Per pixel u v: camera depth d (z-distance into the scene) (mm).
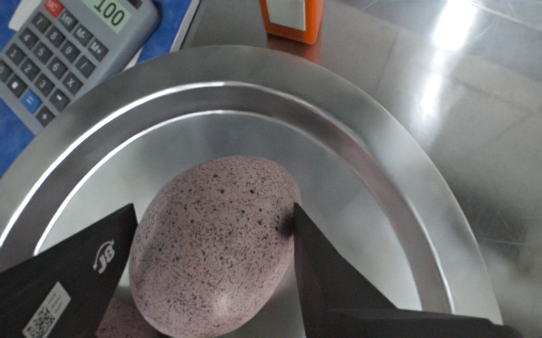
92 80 271
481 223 248
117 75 172
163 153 174
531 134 260
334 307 71
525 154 257
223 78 165
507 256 242
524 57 275
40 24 285
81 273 95
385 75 282
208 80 166
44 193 164
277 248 116
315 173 165
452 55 281
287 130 171
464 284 135
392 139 152
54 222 171
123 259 115
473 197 253
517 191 251
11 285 78
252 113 175
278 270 120
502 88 271
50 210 169
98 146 171
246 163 126
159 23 293
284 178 132
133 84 170
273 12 267
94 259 100
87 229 104
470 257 138
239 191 113
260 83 163
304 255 96
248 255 107
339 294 75
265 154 169
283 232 120
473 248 139
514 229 246
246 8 309
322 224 159
